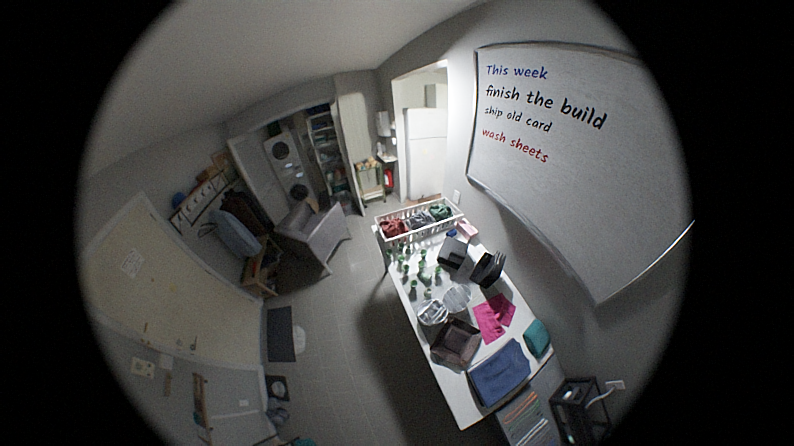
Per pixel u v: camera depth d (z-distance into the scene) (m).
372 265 1.911
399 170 2.281
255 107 1.281
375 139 2.328
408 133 1.872
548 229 0.439
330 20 0.267
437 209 1.163
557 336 0.313
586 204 0.218
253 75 0.537
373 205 2.844
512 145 0.507
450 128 0.907
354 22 0.334
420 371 0.945
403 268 0.917
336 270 1.904
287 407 0.570
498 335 0.532
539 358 0.318
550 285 0.437
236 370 0.536
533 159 0.424
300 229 1.833
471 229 1.032
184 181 0.595
